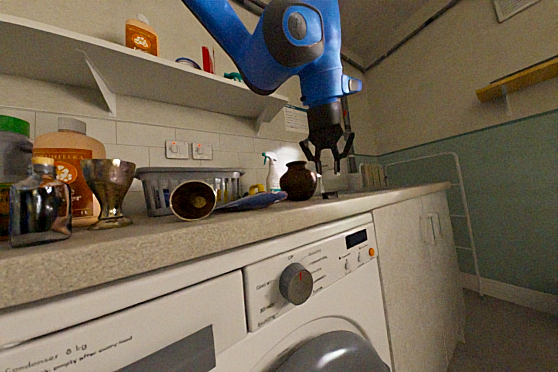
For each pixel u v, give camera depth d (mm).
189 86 605
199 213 275
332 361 224
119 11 638
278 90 1045
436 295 580
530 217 909
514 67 927
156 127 652
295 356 221
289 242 255
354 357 246
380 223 425
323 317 286
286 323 240
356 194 471
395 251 451
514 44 920
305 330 267
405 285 459
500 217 1005
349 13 1284
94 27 591
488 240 1052
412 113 1383
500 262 1012
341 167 1301
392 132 1530
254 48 245
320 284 278
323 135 345
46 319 122
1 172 312
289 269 237
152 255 151
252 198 296
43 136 300
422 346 473
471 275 1122
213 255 205
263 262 227
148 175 386
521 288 939
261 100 740
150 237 152
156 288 161
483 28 1019
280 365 215
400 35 1430
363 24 1384
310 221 265
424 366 465
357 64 1593
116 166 250
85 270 127
